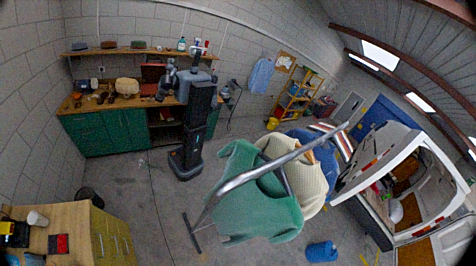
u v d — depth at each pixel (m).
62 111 0.730
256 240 1.267
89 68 1.051
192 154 1.382
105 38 0.968
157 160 1.721
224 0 1.338
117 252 0.466
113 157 1.452
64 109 0.742
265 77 2.538
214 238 1.181
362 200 1.478
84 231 0.324
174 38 1.441
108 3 0.737
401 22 0.737
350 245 1.281
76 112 0.826
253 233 0.548
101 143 1.220
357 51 3.069
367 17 1.247
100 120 1.058
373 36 1.635
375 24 1.269
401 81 2.128
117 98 1.176
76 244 0.253
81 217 0.362
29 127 0.358
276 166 0.298
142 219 1.070
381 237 0.991
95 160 1.284
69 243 0.233
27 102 0.334
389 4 0.661
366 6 1.025
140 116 1.329
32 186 0.299
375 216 1.239
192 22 1.396
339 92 5.776
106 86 1.218
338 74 4.701
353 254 1.141
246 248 1.165
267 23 1.857
